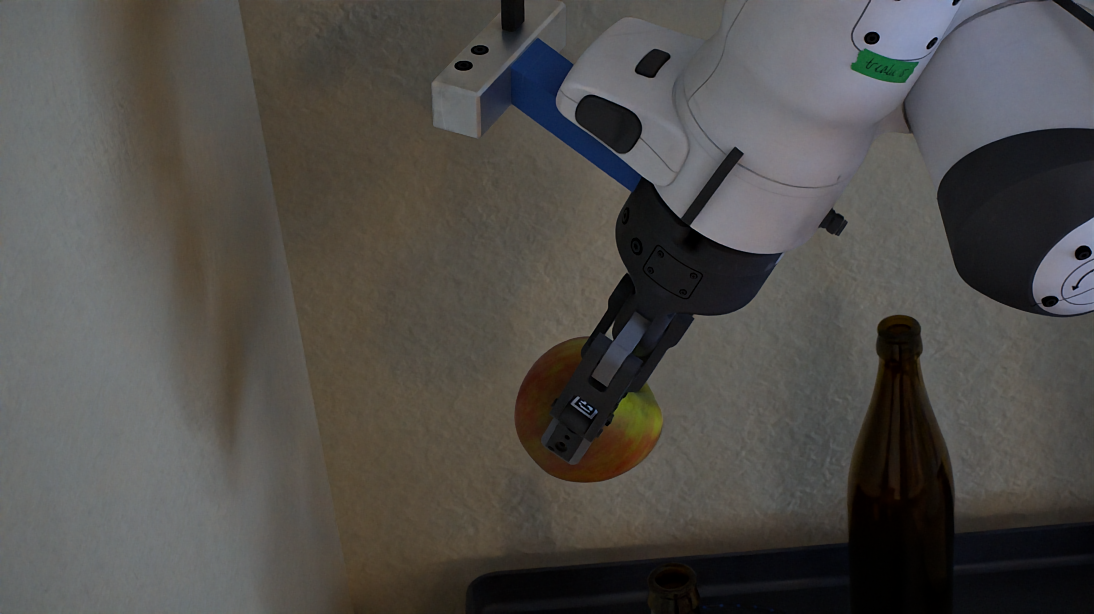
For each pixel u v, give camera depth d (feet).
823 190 3.221
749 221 3.245
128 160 3.381
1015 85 3.044
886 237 4.763
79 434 2.961
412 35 4.496
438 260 4.788
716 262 3.343
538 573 5.053
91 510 2.988
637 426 3.715
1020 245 2.992
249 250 4.351
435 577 5.267
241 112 4.388
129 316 3.304
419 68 4.537
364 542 5.208
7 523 2.599
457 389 4.972
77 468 2.935
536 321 4.874
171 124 3.717
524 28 3.465
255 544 4.149
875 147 4.644
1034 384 4.976
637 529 5.192
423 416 5.011
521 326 4.881
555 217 4.731
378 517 5.168
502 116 4.599
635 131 3.269
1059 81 3.032
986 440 5.060
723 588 5.075
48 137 2.929
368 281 4.815
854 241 4.768
